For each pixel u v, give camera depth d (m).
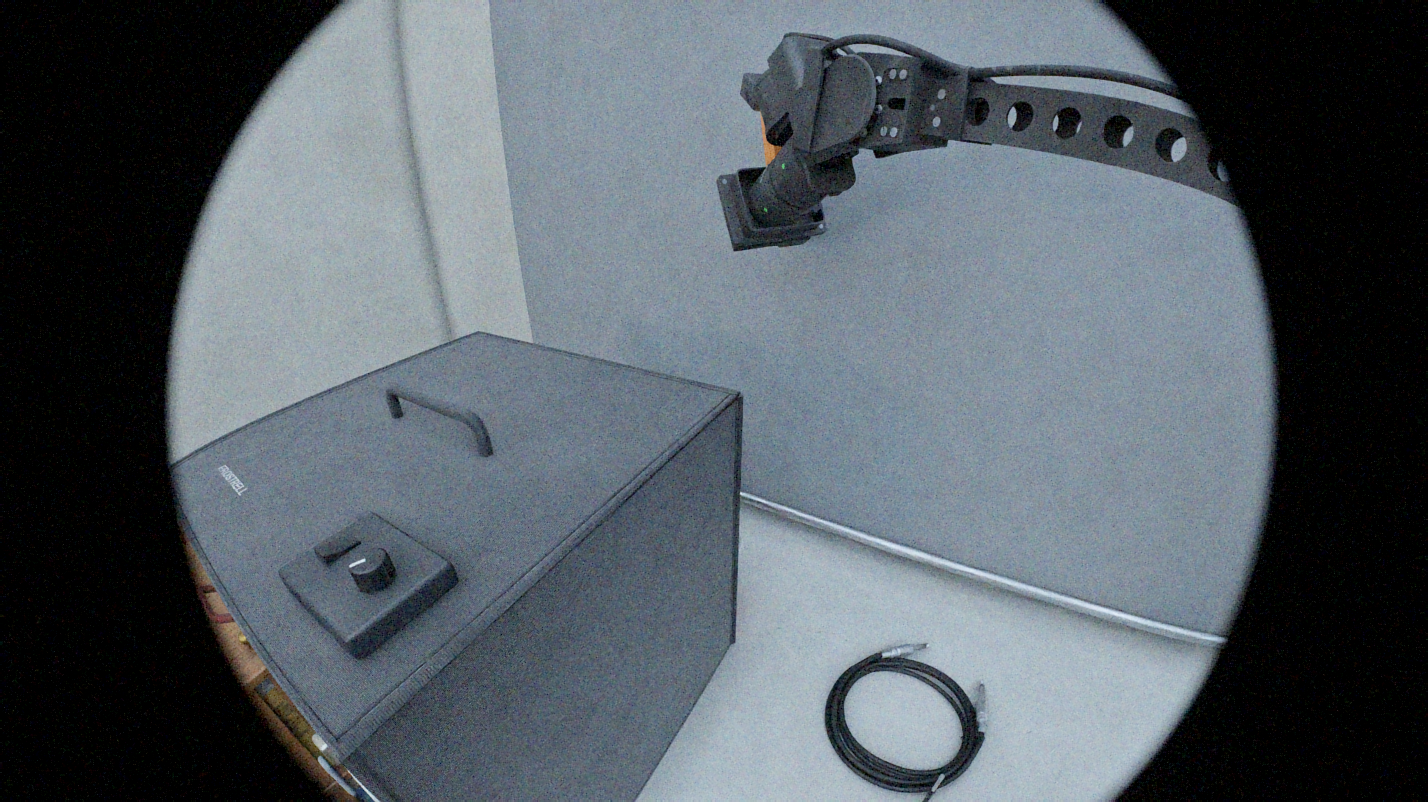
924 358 0.568
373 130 0.970
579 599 0.286
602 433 0.374
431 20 0.882
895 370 0.591
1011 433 0.553
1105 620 0.615
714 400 0.425
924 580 0.698
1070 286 0.462
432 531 0.272
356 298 1.041
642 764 0.432
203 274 0.739
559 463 0.337
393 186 1.049
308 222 0.906
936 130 0.281
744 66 0.525
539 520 0.284
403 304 1.147
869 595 0.676
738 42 0.516
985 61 0.417
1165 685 0.509
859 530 0.717
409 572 0.223
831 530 0.731
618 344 0.799
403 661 0.197
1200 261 0.391
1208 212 0.370
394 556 0.232
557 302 0.828
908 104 0.276
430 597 0.223
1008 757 0.465
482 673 0.224
